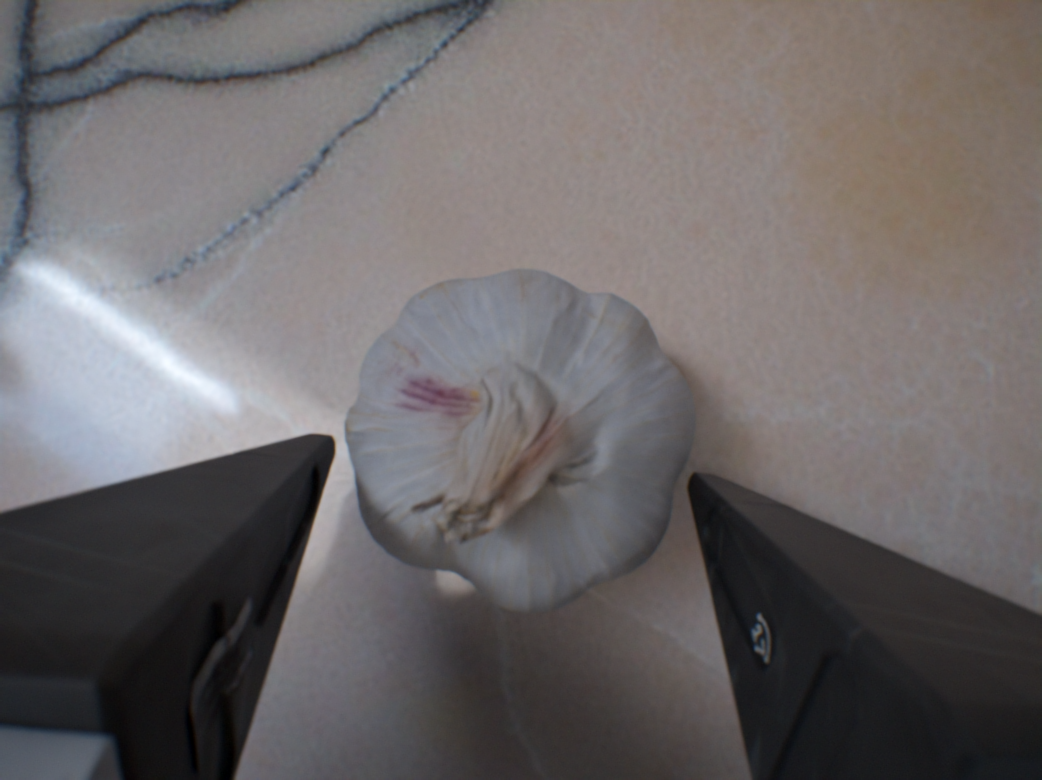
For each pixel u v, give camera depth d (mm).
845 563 71
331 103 130
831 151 128
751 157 128
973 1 133
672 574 116
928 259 125
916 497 118
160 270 125
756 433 120
